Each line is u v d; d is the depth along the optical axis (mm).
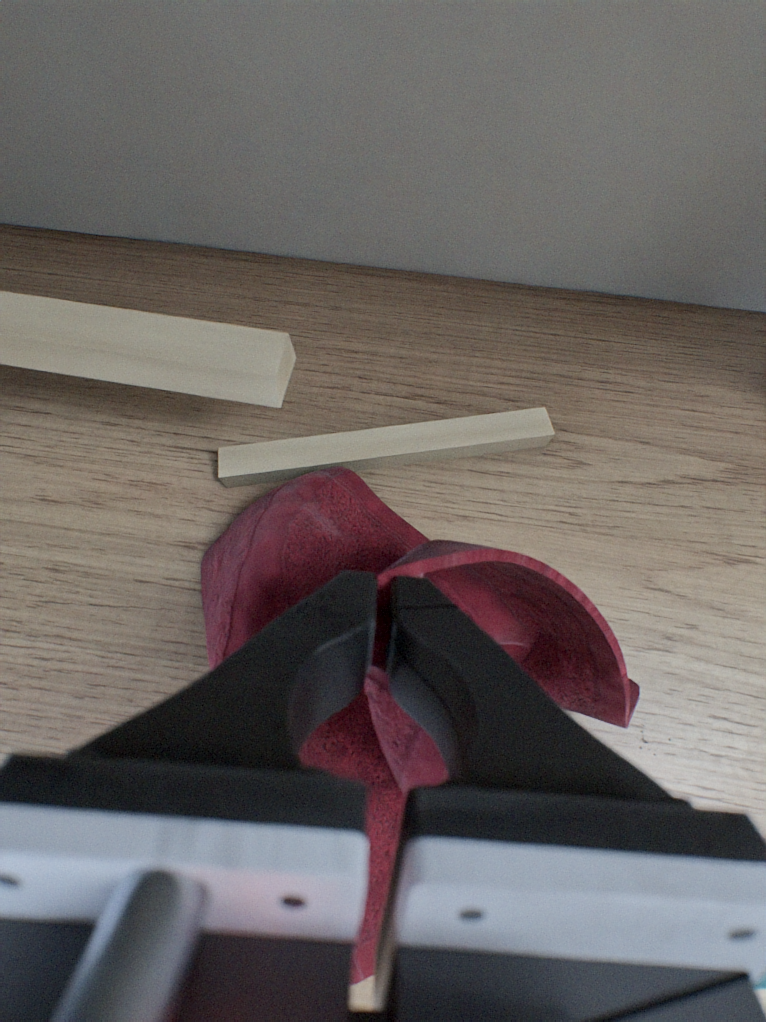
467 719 80
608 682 168
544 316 297
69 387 270
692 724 202
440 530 237
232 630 174
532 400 271
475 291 306
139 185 288
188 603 220
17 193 305
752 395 274
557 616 179
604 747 71
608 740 199
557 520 240
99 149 271
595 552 233
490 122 230
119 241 320
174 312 294
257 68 224
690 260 280
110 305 296
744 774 194
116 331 165
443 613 102
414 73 217
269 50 217
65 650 211
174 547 231
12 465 249
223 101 239
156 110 247
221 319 293
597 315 298
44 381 271
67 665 208
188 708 70
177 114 248
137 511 239
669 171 238
